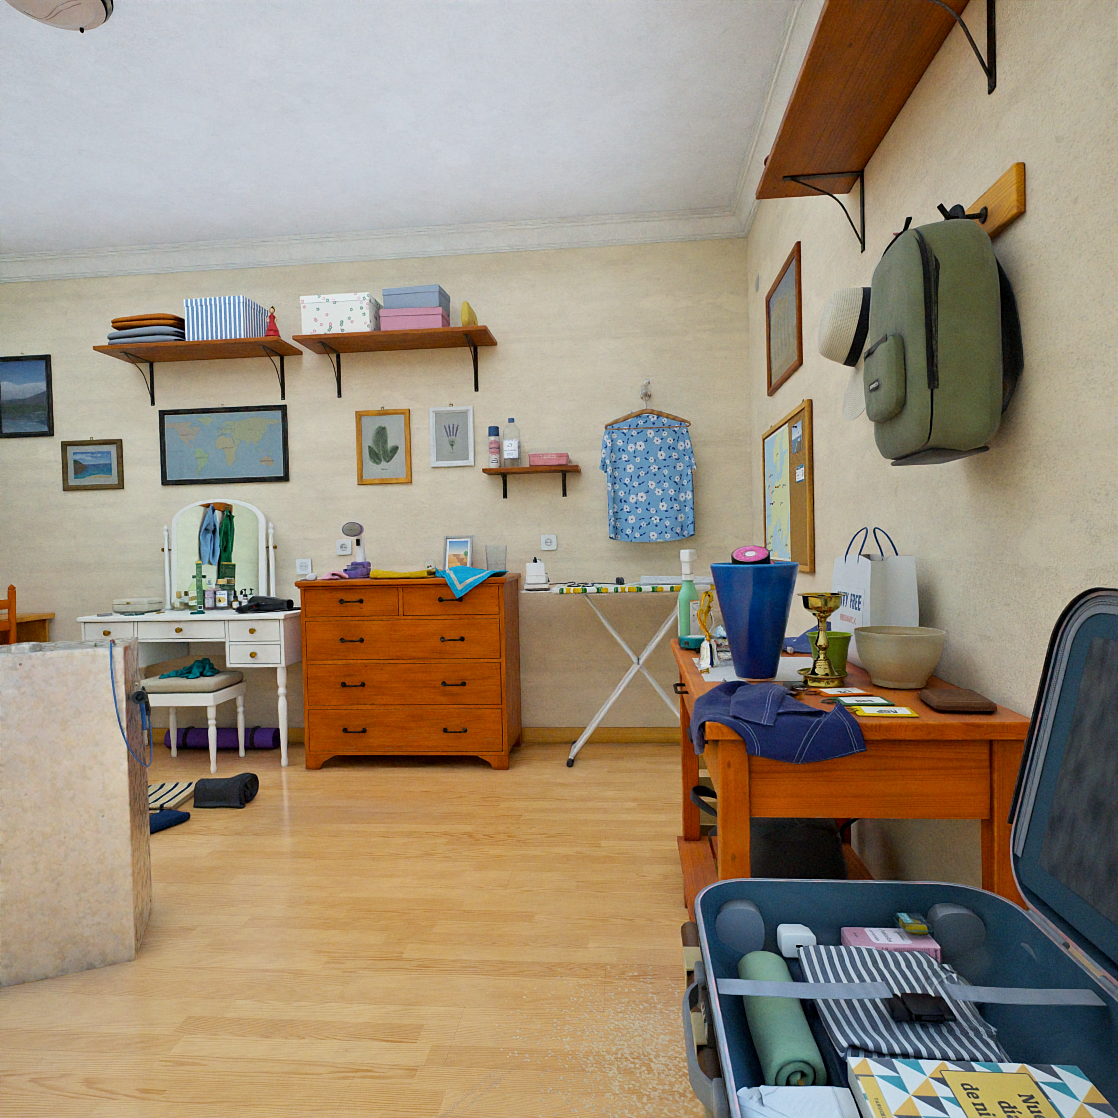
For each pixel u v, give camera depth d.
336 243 3.925
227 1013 1.702
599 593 3.485
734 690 1.372
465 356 3.938
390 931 2.048
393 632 3.522
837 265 2.199
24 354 4.168
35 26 2.322
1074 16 1.030
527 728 3.944
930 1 1.265
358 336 3.689
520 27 2.381
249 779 3.154
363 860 2.518
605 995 1.735
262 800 3.148
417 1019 1.664
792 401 2.837
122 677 1.916
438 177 3.335
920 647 1.347
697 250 3.813
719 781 1.192
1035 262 1.142
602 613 3.904
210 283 4.057
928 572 1.579
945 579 1.494
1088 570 1.027
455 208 3.646
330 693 3.558
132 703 2.013
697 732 1.183
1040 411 1.137
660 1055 1.526
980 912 0.917
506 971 1.842
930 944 0.881
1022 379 1.187
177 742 3.964
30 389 4.162
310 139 3.001
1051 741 0.901
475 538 3.957
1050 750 0.900
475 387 3.932
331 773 3.503
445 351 3.947
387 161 3.186
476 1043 1.579
